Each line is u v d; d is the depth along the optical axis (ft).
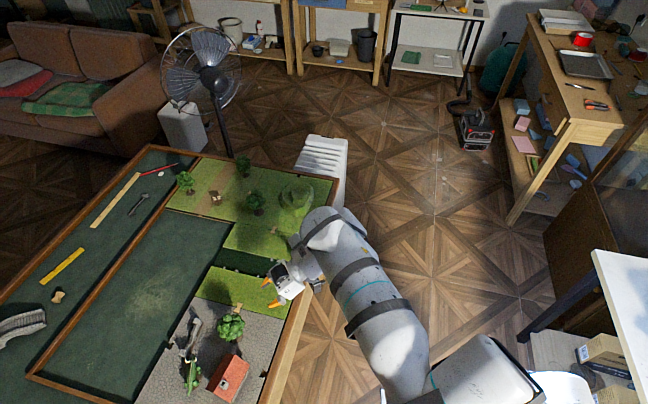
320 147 5.949
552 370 4.813
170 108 7.983
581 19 7.452
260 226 4.001
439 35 11.344
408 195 7.791
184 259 3.764
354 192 7.858
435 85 11.234
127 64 8.039
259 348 3.048
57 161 8.602
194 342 3.078
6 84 7.723
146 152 5.005
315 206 4.218
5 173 8.296
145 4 11.888
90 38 7.904
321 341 5.539
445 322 5.757
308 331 5.651
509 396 1.292
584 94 5.545
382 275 1.945
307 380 5.142
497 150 8.909
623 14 7.568
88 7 14.035
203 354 3.013
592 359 4.622
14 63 8.161
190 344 3.031
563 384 2.150
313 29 12.040
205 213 4.136
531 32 7.832
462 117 9.000
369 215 7.380
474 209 7.500
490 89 10.423
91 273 3.643
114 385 2.900
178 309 3.366
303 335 5.606
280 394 4.392
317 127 9.611
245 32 12.965
